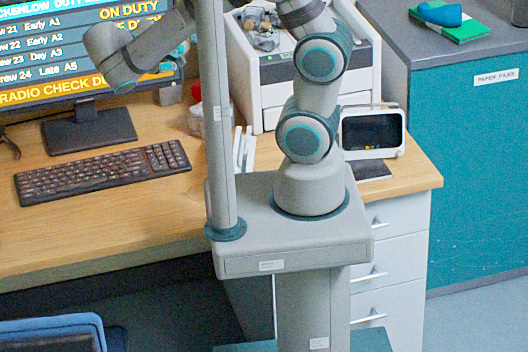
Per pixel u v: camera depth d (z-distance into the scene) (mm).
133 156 2769
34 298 3402
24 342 2026
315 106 2148
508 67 2939
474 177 3116
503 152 3097
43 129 2933
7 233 2558
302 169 2220
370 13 3075
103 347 2097
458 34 2896
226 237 2208
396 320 2943
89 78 2821
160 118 2967
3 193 2700
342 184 2269
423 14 2941
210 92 2035
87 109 2917
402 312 2933
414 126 2958
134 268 3446
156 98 3031
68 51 2763
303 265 2225
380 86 2890
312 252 2209
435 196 3113
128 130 2895
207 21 1951
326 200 2244
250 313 3128
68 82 2810
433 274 3278
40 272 3369
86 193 2678
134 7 2749
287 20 2058
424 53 2858
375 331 2849
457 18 2889
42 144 2886
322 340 2415
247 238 2213
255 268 2214
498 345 3207
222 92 2039
